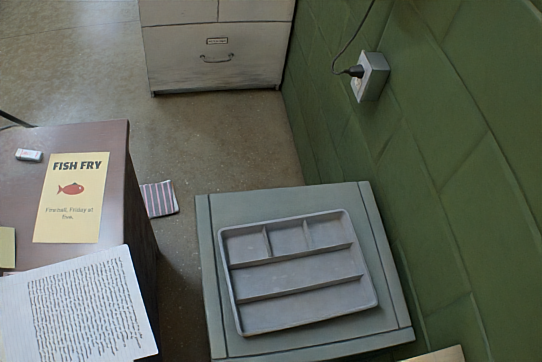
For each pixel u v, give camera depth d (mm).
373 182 1031
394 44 841
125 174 815
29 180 780
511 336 524
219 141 1784
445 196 709
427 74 729
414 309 840
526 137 488
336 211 909
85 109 1822
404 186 867
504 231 548
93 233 733
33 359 587
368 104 1017
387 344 783
